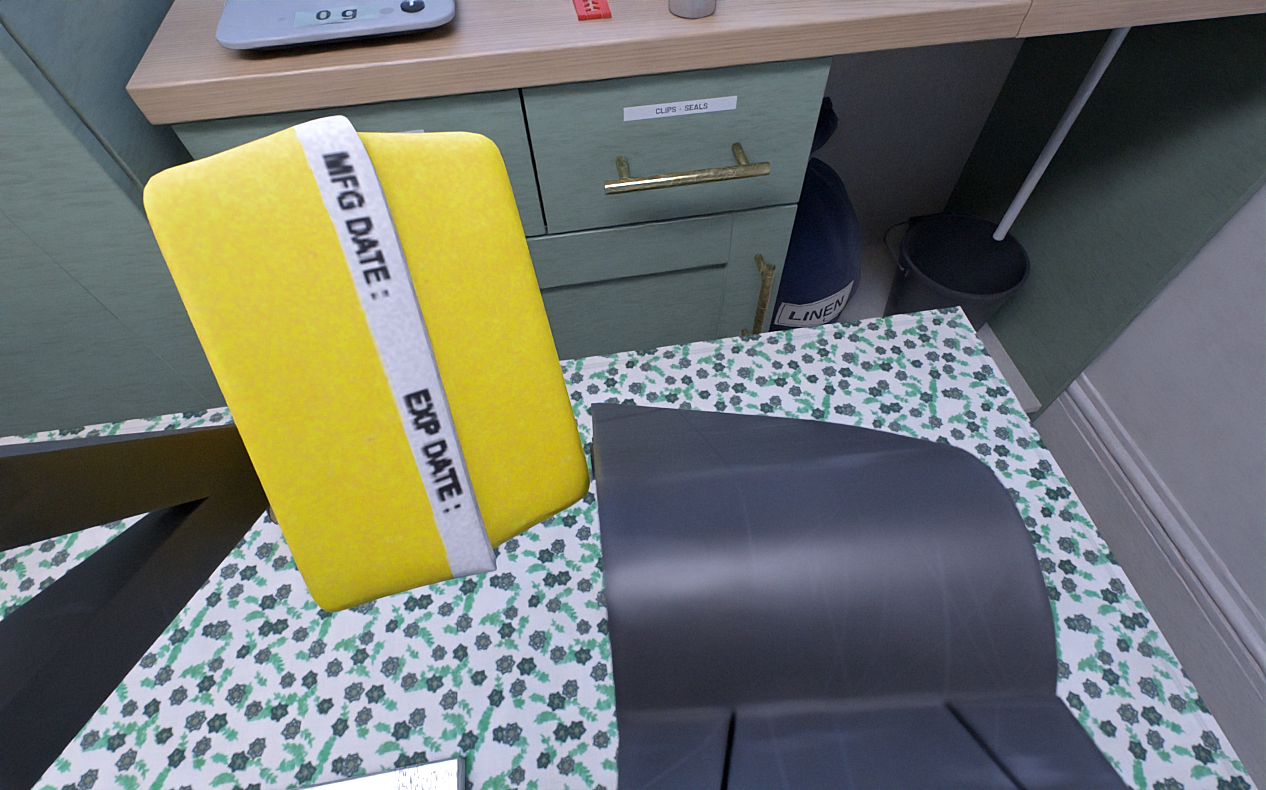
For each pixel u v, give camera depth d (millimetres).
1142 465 1061
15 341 535
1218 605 952
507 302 84
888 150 1263
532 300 86
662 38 471
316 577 76
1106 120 980
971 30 512
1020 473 463
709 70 507
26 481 63
